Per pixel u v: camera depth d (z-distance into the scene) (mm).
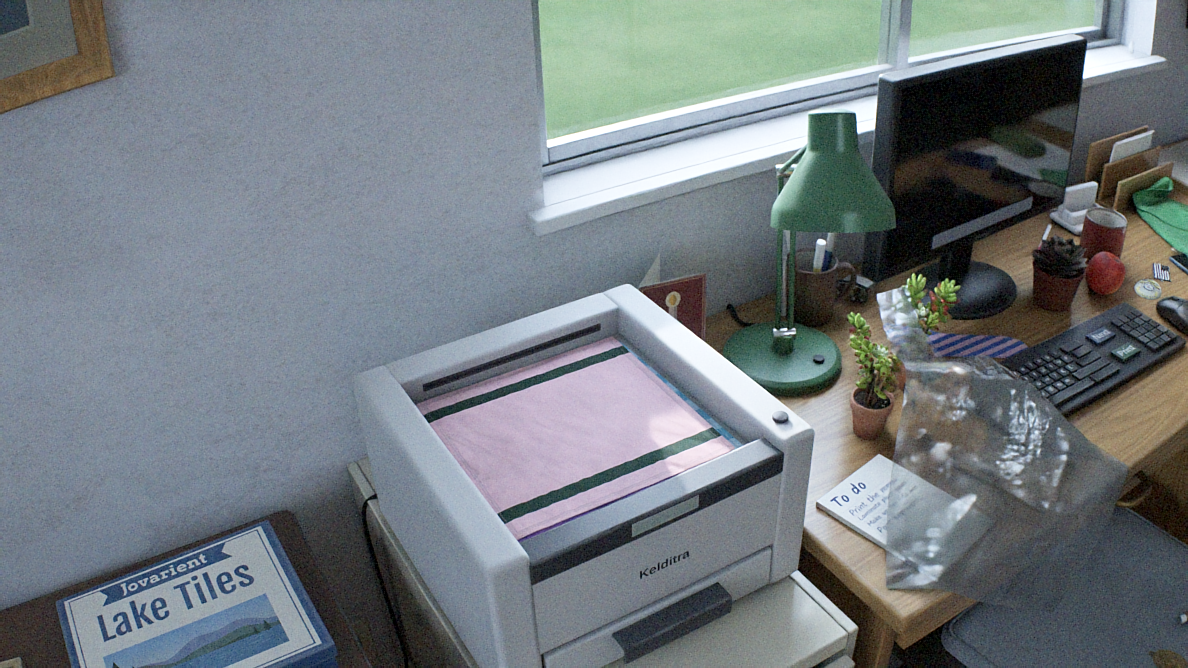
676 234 1450
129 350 1094
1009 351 1424
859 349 1196
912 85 1255
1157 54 1940
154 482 1189
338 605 1123
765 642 1043
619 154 1438
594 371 1157
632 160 1426
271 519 1243
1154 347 1384
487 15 1139
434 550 1008
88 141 960
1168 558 1421
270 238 1129
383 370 1117
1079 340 1418
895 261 1401
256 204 1100
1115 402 1310
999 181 1465
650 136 1458
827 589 1173
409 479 1002
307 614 1043
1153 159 1888
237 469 1247
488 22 1144
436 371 1120
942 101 1303
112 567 1207
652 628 986
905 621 1021
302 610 1048
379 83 1111
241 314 1153
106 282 1042
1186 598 1342
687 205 1435
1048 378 1332
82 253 1011
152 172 1016
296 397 1246
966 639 1348
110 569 1207
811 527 1145
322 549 1380
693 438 1049
